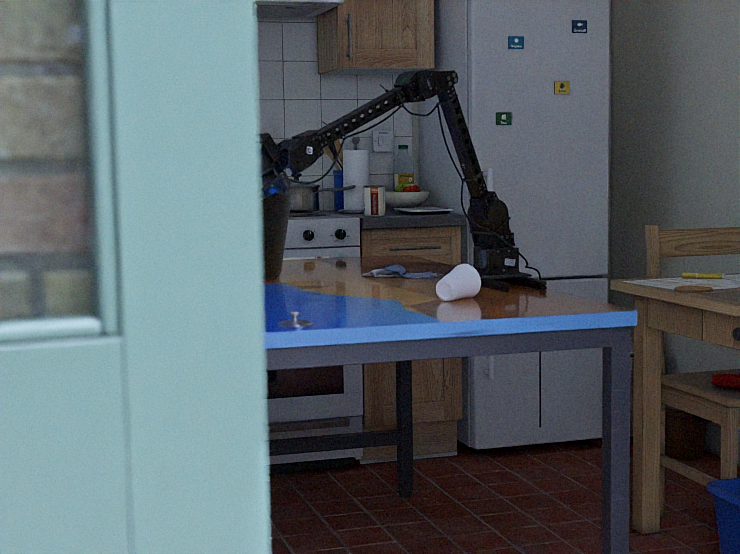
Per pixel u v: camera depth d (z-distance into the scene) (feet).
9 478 2.797
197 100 2.900
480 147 13.989
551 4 14.065
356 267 11.490
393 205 14.921
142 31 2.829
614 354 8.090
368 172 14.778
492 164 14.052
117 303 2.877
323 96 15.452
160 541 2.962
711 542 11.269
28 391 2.797
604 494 8.286
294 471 14.024
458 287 8.691
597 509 12.344
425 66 14.738
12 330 2.779
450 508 12.467
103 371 2.866
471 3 13.810
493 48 13.914
